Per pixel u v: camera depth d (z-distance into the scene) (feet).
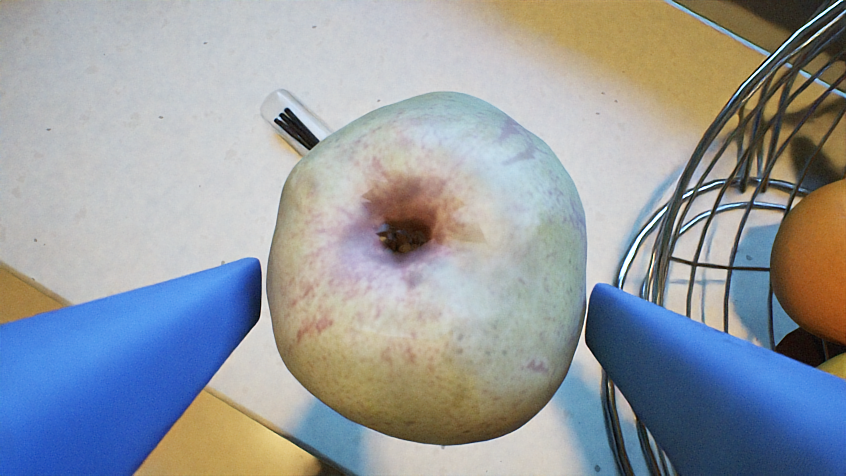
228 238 0.794
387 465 0.727
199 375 0.260
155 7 0.895
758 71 0.524
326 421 0.734
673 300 0.849
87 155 0.806
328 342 0.280
